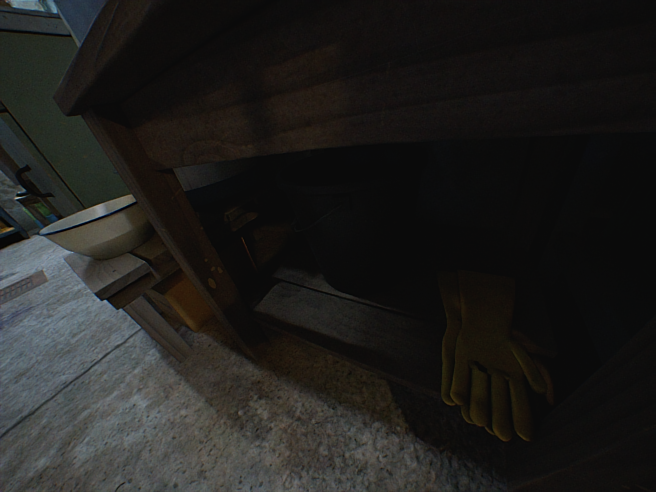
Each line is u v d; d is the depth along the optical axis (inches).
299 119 5.76
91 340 26.17
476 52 3.45
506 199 21.87
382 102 4.61
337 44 4.35
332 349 14.73
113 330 27.19
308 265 23.41
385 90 4.44
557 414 8.06
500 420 9.36
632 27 2.54
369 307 17.31
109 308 31.52
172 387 19.36
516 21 3.03
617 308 10.80
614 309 10.81
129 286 16.97
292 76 5.17
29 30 17.45
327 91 5.01
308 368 19.29
